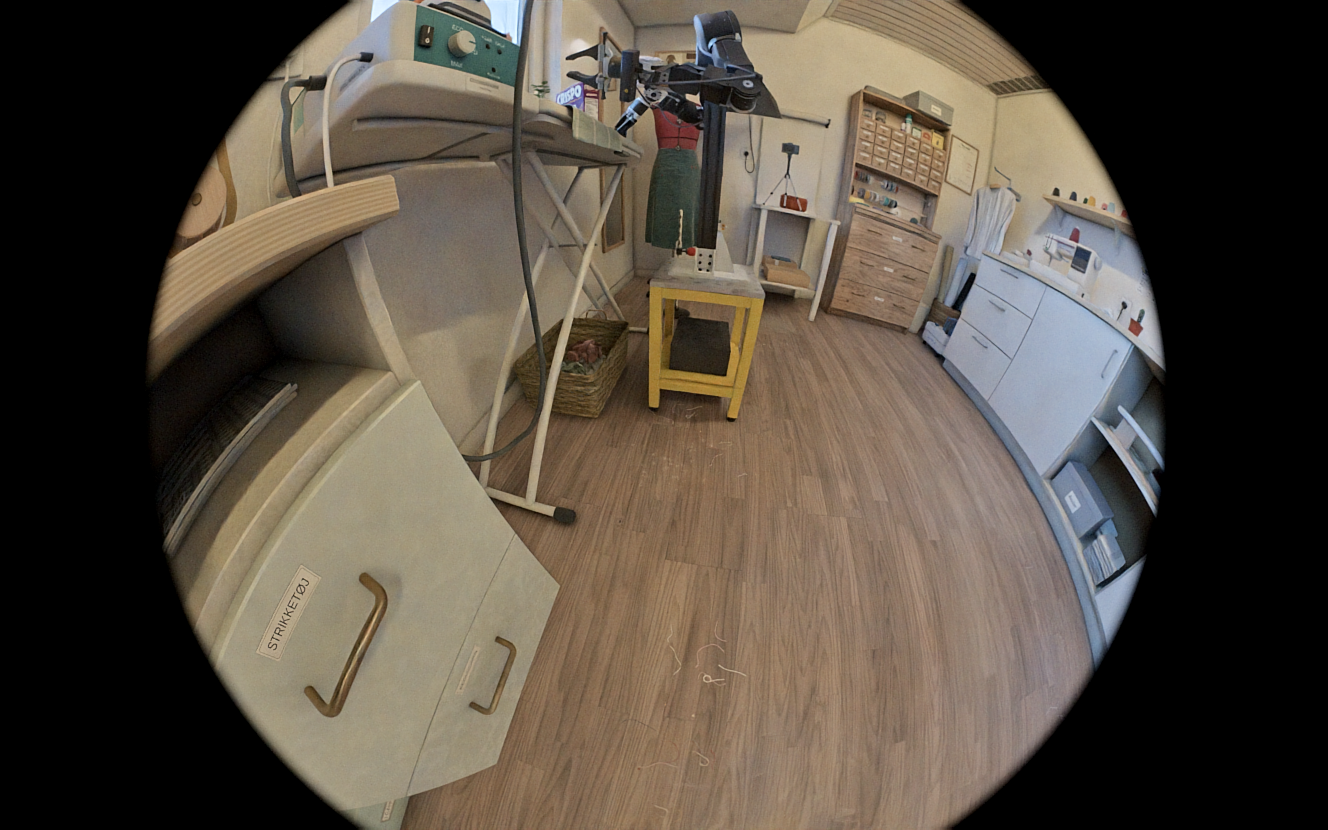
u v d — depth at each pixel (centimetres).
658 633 51.7
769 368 131.8
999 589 42.4
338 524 11.8
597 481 82.6
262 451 9.8
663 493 80.1
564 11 47.5
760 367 132.1
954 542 59.4
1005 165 72.1
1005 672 22.9
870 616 49.5
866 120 106.7
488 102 20.4
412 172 41.0
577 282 80.7
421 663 16.9
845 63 88.8
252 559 5.4
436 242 56.9
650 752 31.9
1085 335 35.3
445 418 74.4
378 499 15.6
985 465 81.7
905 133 101.0
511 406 106.9
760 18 75.5
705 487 81.7
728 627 52.4
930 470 82.8
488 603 29.5
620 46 98.2
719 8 72.3
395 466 17.3
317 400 14.7
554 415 103.8
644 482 82.8
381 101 10.3
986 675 25.7
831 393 118.4
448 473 23.5
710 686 42.6
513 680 33.6
